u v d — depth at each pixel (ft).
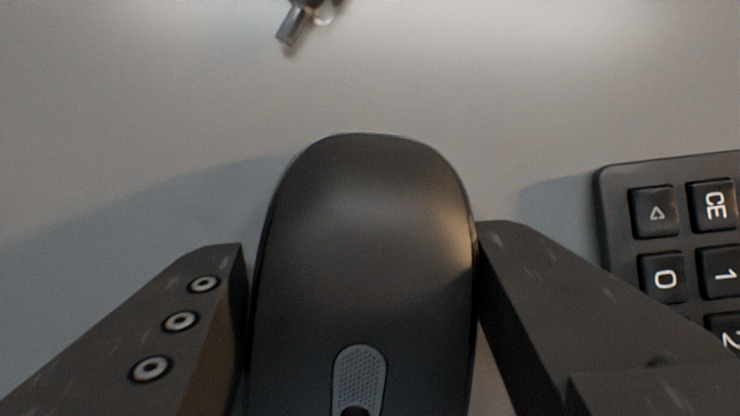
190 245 0.534
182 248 0.534
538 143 0.549
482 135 0.547
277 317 0.421
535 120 0.549
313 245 0.417
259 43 0.538
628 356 0.319
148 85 0.533
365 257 0.415
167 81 0.534
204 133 0.535
